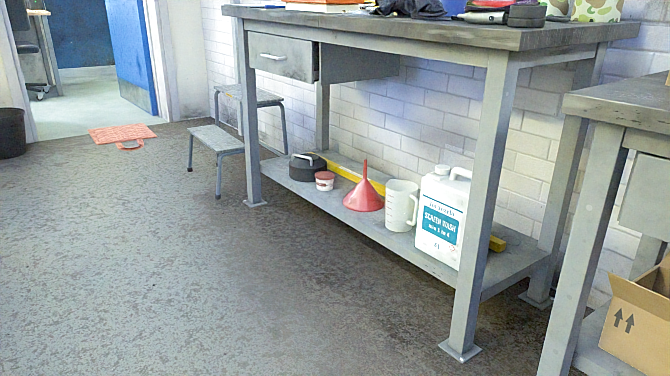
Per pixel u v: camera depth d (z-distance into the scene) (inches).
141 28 138.46
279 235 78.91
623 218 35.53
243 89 81.80
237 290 64.47
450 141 74.60
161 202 90.23
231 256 72.55
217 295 63.37
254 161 86.59
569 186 56.40
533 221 66.01
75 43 199.93
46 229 79.74
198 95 145.70
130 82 158.90
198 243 76.08
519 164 65.76
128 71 157.87
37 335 55.87
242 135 130.82
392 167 86.83
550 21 46.14
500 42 39.01
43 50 182.72
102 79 204.87
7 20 111.96
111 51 209.08
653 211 33.81
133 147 118.27
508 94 42.51
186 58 139.89
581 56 48.59
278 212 86.97
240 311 60.32
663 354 39.52
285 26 67.37
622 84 38.12
